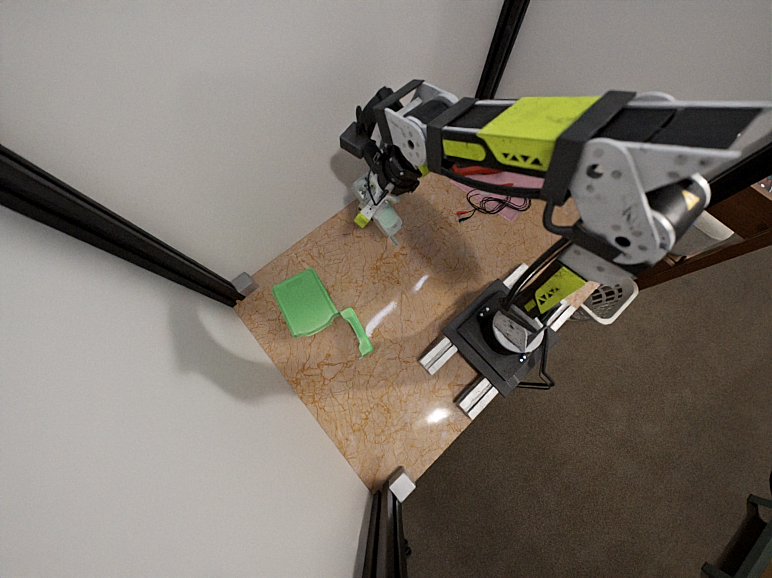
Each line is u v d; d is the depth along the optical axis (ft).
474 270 2.244
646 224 0.637
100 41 0.837
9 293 0.673
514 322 1.443
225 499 0.776
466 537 3.639
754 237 2.671
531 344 1.648
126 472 0.604
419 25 1.572
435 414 1.921
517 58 2.173
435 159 1.027
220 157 1.348
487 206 2.422
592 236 0.748
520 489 3.807
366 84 1.621
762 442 4.007
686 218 0.643
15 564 0.388
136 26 0.864
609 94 0.689
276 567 0.755
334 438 1.870
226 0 0.960
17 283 0.712
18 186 0.854
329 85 1.464
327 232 2.335
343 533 1.160
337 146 1.825
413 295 2.176
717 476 3.873
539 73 2.125
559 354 4.358
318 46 1.282
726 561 3.584
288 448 1.289
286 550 0.829
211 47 1.025
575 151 0.637
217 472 0.822
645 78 1.700
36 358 0.617
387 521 1.286
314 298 2.048
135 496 0.584
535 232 2.353
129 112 1.001
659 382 4.245
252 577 0.675
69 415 0.590
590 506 3.755
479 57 2.161
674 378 4.264
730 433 4.039
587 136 0.621
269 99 1.306
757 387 4.235
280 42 1.165
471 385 1.967
